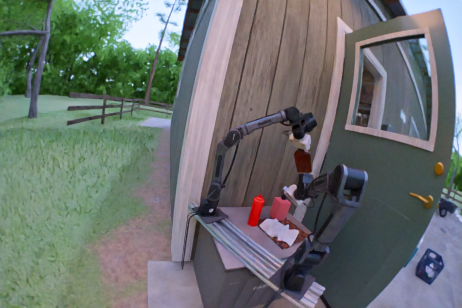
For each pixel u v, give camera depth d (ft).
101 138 11.194
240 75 2.738
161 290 2.483
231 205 3.401
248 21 2.488
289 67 2.984
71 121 10.363
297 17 2.725
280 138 3.343
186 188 2.909
